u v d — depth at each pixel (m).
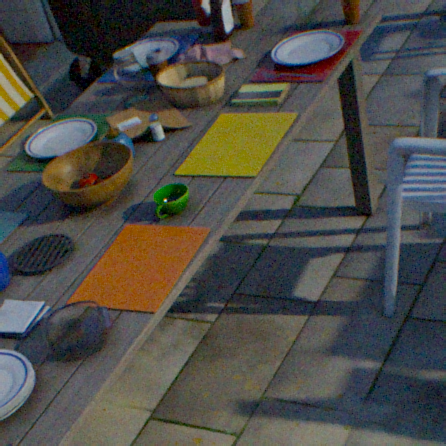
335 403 2.938
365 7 5.104
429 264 3.335
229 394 3.088
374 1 5.145
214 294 3.515
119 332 2.230
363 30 3.134
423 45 4.602
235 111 2.927
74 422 2.031
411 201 2.914
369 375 2.994
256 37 3.316
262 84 3.020
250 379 3.117
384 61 4.578
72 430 2.023
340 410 2.910
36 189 2.867
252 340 3.263
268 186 3.988
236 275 3.570
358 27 3.161
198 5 3.363
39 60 5.698
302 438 2.862
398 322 3.147
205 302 3.492
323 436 2.847
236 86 3.056
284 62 3.041
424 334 3.072
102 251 2.514
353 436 2.817
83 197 2.582
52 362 2.207
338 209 3.735
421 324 3.112
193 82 3.045
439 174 2.983
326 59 3.026
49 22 5.800
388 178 2.816
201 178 2.673
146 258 2.426
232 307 3.429
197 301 3.508
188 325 3.414
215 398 3.090
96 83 3.350
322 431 2.863
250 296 3.452
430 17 4.815
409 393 2.892
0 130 5.079
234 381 3.129
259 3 5.515
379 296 3.271
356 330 3.169
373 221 3.612
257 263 3.594
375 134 4.089
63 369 2.177
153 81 3.240
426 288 3.242
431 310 3.151
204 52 3.224
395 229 2.929
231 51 3.219
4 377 2.160
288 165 4.075
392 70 4.489
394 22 4.875
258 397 3.044
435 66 4.413
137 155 2.870
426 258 3.364
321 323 3.240
